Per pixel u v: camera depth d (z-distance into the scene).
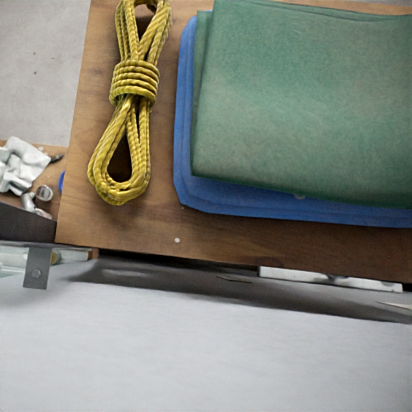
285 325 0.297
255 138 0.342
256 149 0.338
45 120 2.170
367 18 0.414
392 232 0.439
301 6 0.416
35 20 2.294
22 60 2.242
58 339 0.179
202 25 0.418
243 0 0.417
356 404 0.136
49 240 0.412
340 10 0.416
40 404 0.107
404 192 0.334
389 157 0.335
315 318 0.360
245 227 0.438
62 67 2.236
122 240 0.434
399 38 0.388
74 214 0.439
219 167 0.333
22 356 0.147
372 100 0.371
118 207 0.442
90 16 0.490
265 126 0.349
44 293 0.324
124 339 0.193
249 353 0.193
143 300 0.350
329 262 0.432
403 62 0.376
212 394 0.130
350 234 0.438
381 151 0.338
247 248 0.434
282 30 0.405
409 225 0.409
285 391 0.141
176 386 0.133
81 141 0.457
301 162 0.339
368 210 0.390
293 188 0.339
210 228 0.438
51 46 2.262
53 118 2.173
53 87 2.210
